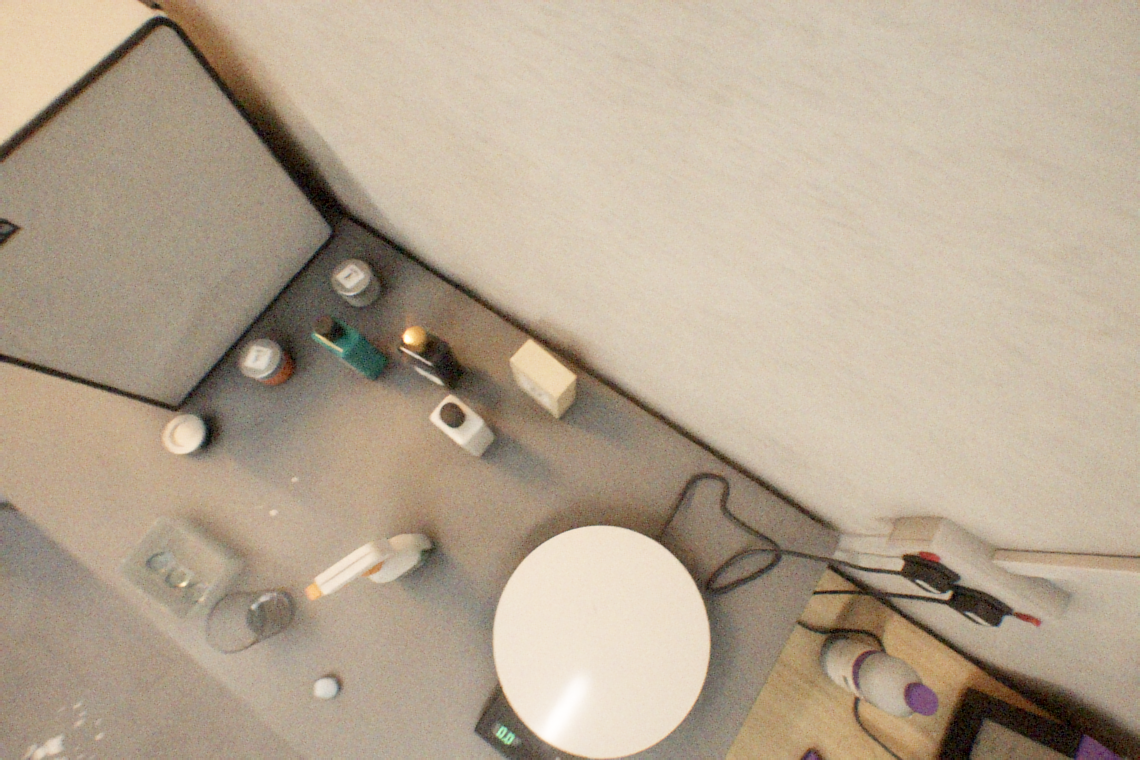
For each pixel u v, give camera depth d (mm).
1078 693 794
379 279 924
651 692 688
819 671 965
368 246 941
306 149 809
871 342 390
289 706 743
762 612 772
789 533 802
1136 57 179
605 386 868
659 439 843
